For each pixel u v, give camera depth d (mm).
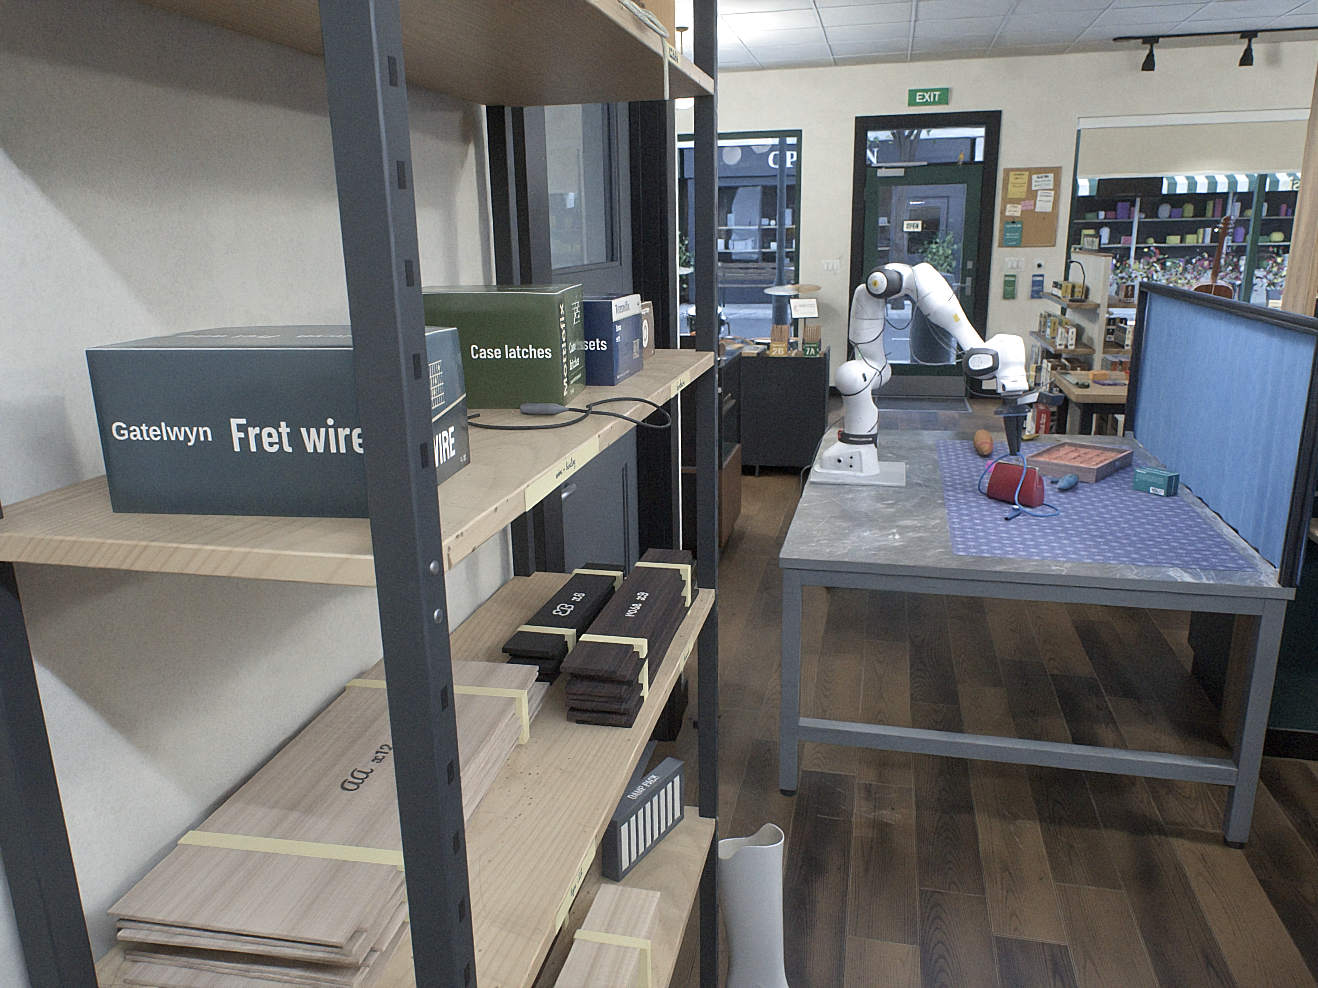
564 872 873
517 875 871
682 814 1660
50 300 725
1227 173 8031
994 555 2511
